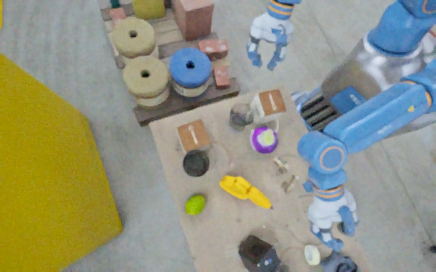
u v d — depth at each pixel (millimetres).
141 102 1328
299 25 1933
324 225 450
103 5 1581
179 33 1606
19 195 629
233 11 1875
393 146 1745
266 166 796
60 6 1667
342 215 442
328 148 394
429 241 1583
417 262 1531
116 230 1211
